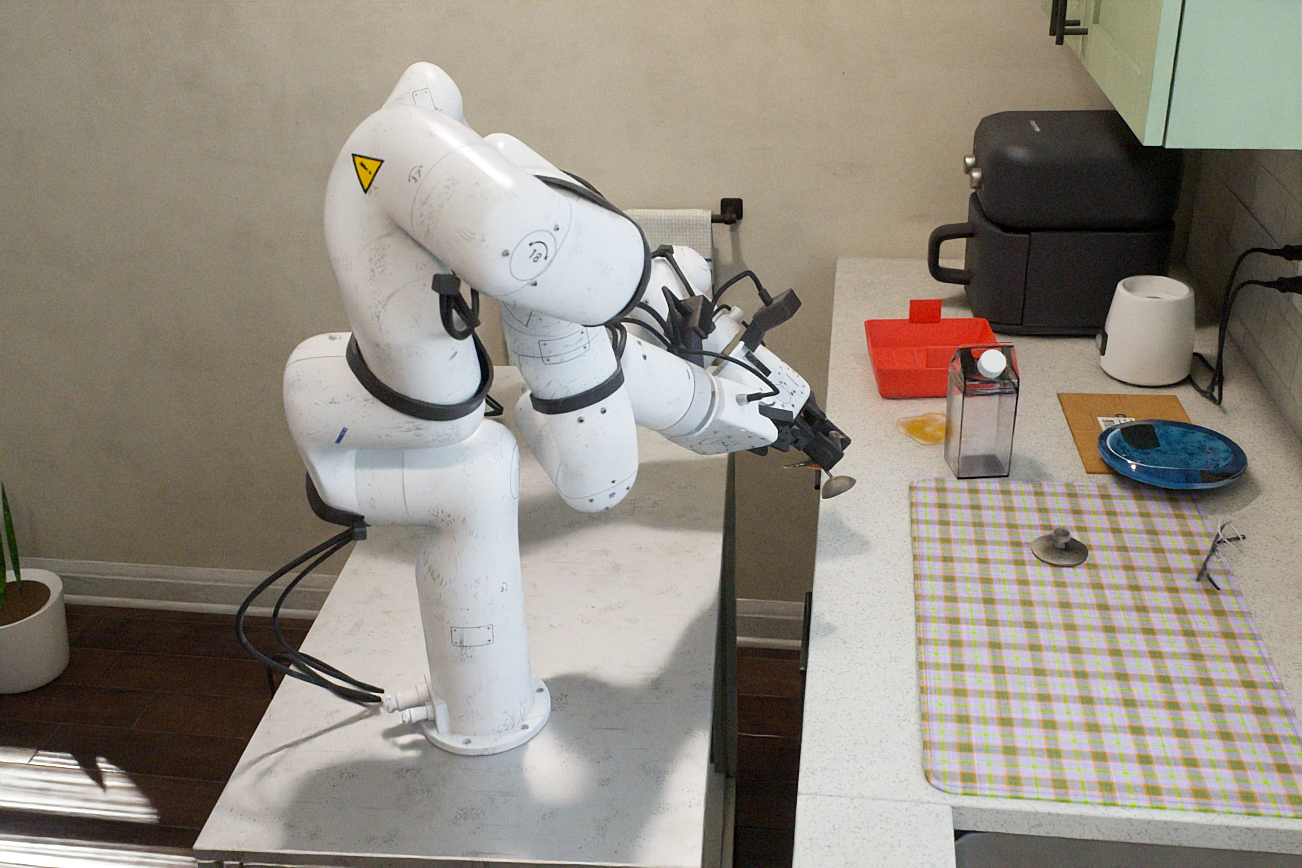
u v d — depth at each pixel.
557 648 1.312
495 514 1.076
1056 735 1.184
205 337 2.693
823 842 1.080
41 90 2.488
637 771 1.144
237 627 1.129
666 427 1.208
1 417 2.870
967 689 1.248
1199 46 1.205
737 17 2.231
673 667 1.277
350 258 0.886
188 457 2.843
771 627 2.802
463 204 0.824
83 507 2.954
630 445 1.112
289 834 1.088
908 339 1.986
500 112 2.373
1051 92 2.210
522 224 0.821
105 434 2.848
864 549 1.488
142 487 2.901
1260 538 1.478
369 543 1.509
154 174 2.536
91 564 3.024
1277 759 1.143
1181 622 1.333
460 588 1.102
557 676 1.271
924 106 2.253
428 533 1.524
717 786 2.221
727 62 2.269
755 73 2.271
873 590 1.412
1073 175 1.890
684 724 1.199
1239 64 1.206
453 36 2.320
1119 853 1.115
